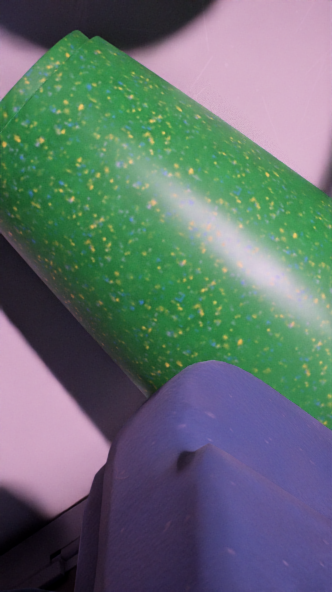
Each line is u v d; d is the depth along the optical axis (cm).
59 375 21.4
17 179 13.9
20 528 23.1
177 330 14.4
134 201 13.8
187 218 13.9
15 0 17.1
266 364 14.3
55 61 13.8
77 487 23.1
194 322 14.3
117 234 13.9
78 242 14.2
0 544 23.2
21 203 14.2
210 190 14.1
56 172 13.7
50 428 22.0
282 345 14.2
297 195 15.1
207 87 19.3
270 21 19.0
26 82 13.6
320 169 21.1
